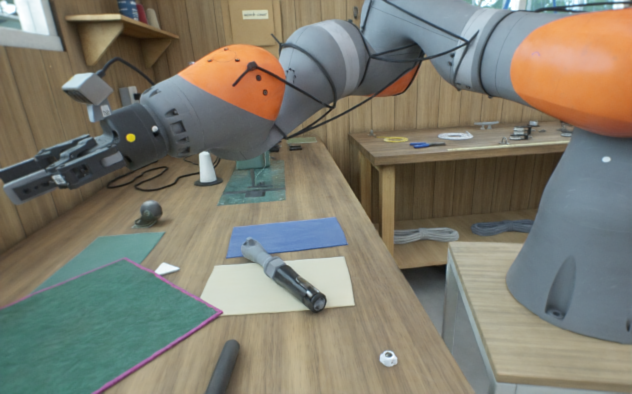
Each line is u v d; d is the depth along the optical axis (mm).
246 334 521
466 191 2402
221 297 609
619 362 478
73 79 420
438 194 2382
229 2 1835
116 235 869
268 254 680
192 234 861
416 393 415
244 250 705
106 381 446
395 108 2156
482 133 1971
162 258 752
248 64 478
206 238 836
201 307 578
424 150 1626
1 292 655
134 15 1450
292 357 476
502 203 2469
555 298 563
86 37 1232
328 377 442
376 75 667
